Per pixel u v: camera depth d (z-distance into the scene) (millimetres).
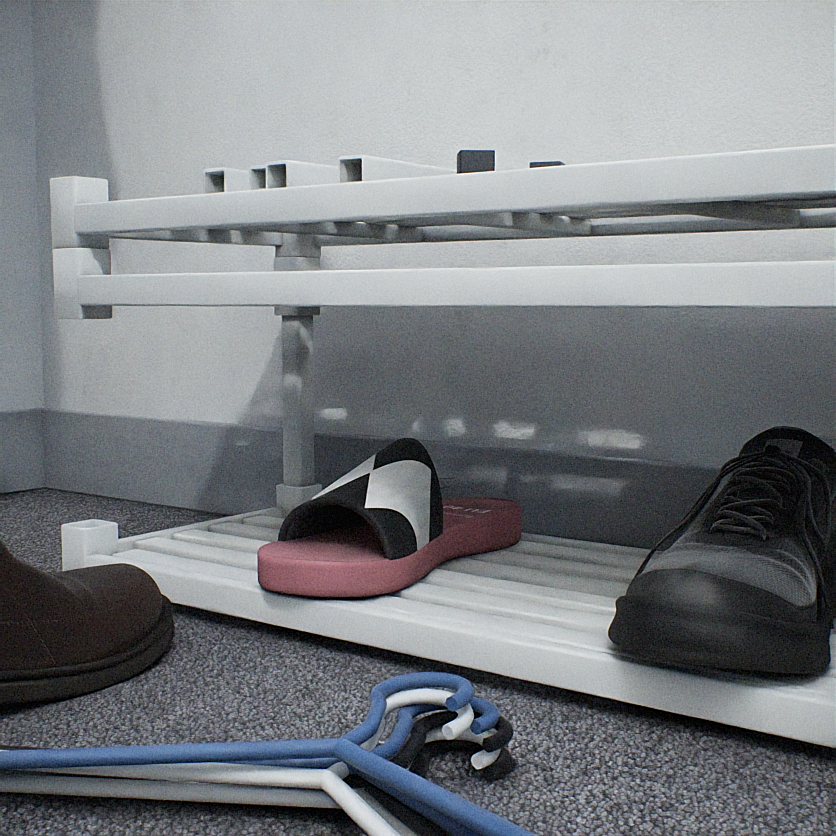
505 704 654
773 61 867
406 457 848
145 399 1305
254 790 510
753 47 875
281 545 815
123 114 1289
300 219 733
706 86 899
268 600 777
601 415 974
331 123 1118
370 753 473
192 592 820
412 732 555
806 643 593
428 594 778
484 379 1039
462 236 973
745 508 675
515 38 993
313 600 755
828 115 847
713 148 900
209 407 1246
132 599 721
